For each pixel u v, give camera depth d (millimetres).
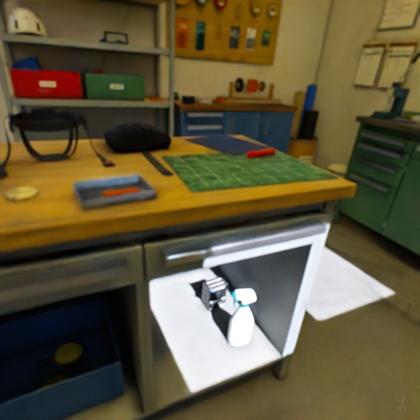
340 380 1195
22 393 910
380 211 2052
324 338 1383
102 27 2164
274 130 2652
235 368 1048
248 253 747
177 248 635
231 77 2740
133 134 924
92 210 554
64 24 2066
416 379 1221
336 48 2853
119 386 907
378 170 2027
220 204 624
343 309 1564
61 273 537
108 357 1040
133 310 796
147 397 863
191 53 2484
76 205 569
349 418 1064
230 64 2682
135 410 900
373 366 1264
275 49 2781
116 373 876
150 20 2271
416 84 2235
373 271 1893
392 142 1879
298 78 3043
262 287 1170
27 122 700
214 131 2408
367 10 2518
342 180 812
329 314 1525
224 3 2394
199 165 844
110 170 765
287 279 1010
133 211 561
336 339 1382
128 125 955
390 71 2373
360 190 2179
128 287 844
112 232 549
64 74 1870
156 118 2617
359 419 1063
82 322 1099
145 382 829
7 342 995
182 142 1103
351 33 2685
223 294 1294
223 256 714
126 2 2113
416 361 1300
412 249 1881
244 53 2673
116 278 612
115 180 664
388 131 1957
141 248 606
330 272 1854
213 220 691
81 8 2066
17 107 2118
